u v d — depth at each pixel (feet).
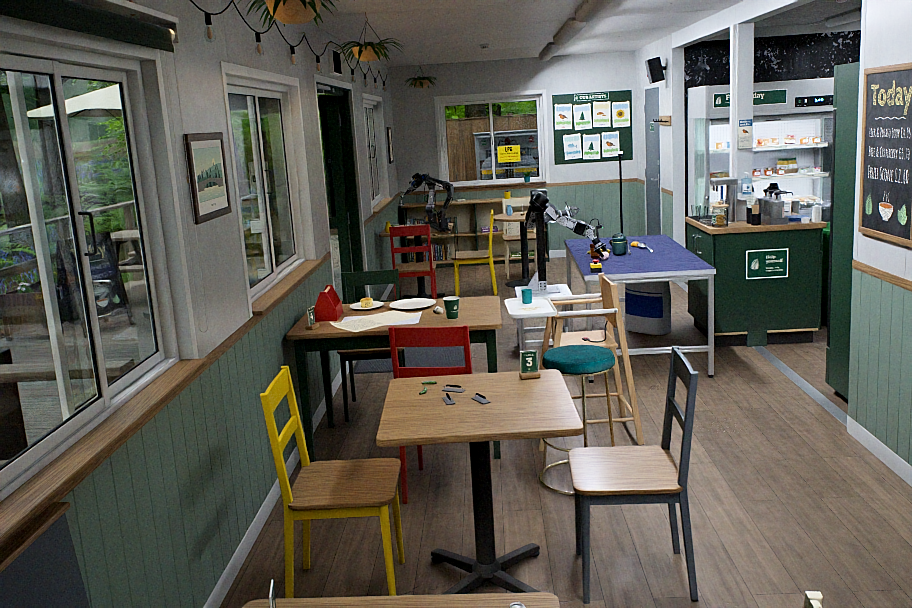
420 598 6.186
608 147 34.789
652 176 31.790
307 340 14.641
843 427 15.414
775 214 20.237
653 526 12.193
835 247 16.514
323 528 12.766
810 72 27.522
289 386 11.079
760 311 20.673
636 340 22.086
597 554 11.518
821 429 15.383
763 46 27.407
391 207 32.525
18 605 6.148
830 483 13.211
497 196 35.348
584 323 24.218
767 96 25.458
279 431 14.233
